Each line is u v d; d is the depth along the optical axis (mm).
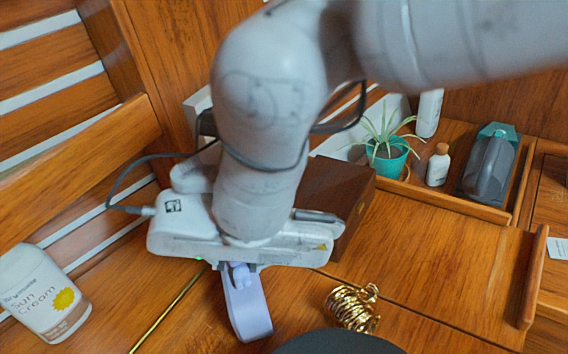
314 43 215
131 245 646
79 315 535
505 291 531
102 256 629
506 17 149
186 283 583
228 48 208
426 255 585
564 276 775
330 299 495
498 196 920
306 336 417
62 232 565
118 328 538
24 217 402
